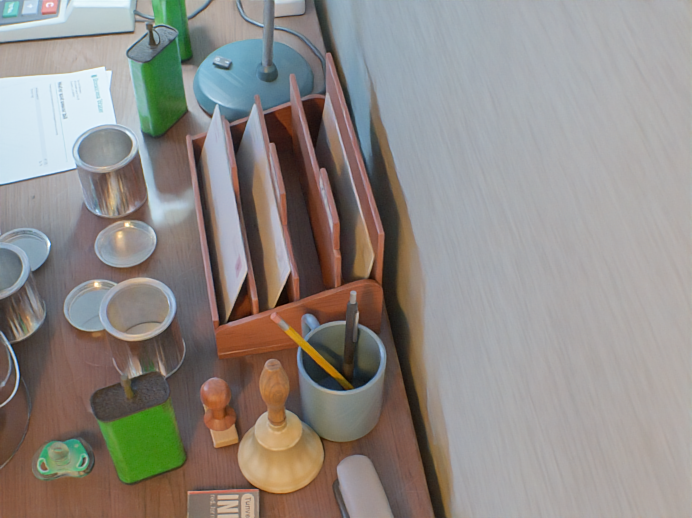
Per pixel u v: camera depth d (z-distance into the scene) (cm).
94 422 101.8
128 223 117.4
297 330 105.1
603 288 49.2
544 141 55.5
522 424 67.4
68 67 135.3
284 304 109.7
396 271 112.9
